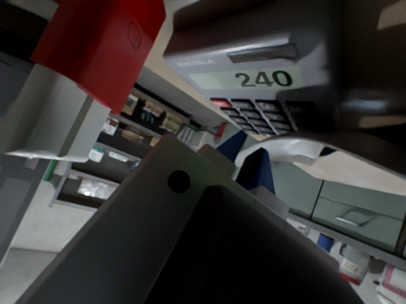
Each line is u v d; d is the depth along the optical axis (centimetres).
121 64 7.9
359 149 9.2
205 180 5.4
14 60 7.0
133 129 254.8
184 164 5.3
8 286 187.7
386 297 97.8
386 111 11.9
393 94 10.4
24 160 81.1
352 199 99.1
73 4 5.8
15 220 82.2
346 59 9.5
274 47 8.1
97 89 7.1
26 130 5.8
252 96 13.2
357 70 9.9
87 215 274.5
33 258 235.1
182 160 5.3
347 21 7.8
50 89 6.0
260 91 12.2
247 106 14.6
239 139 9.8
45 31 5.7
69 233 266.3
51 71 5.9
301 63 8.4
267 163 10.0
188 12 10.6
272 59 8.8
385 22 7.3
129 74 8.8
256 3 8.6
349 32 8.2
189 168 5.3
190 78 14.0
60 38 5.7
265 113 14.7
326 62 8.0
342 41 8.7
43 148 6.6
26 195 83.0
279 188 136.7
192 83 14.8
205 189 5.2
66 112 6.9
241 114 17.5
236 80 11.9
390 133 13.9
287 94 11.3
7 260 216.9
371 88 10.6
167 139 5.4
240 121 18.8
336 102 11.4
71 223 266.0
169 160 5.1
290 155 18.2
